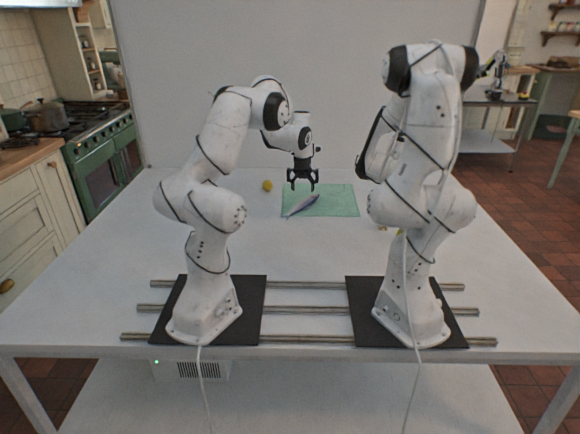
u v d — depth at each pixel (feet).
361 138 6.506
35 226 6.498
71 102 9.809
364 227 4.945
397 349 3.166
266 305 3.548
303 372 5.059
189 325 3.110
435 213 2.733
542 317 3.489
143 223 5.060
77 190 7.625
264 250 4.480
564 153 11.296
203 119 6.391
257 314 3.416
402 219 2.808
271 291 3.826
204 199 2.742
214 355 3.300
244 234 4.802
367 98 6.149
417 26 5.584
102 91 10.337
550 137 16.465
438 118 2.527
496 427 4.383
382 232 4.832
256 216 5.220
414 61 2.660
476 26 5.513
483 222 5.049
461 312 3.472
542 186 12.132
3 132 6.874
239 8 5.512
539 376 5.854
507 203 11.078
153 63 5.937
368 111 6.259
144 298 3.740
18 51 8.460
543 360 3.240
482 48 13.853
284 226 4.976
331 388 4.843
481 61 14.086
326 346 3.197
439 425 4.407
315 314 3.526
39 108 7.027
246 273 4.089
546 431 3.803
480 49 13.873
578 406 5.409
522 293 3.784
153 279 3.898
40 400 5.524
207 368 4.778
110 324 3.431
